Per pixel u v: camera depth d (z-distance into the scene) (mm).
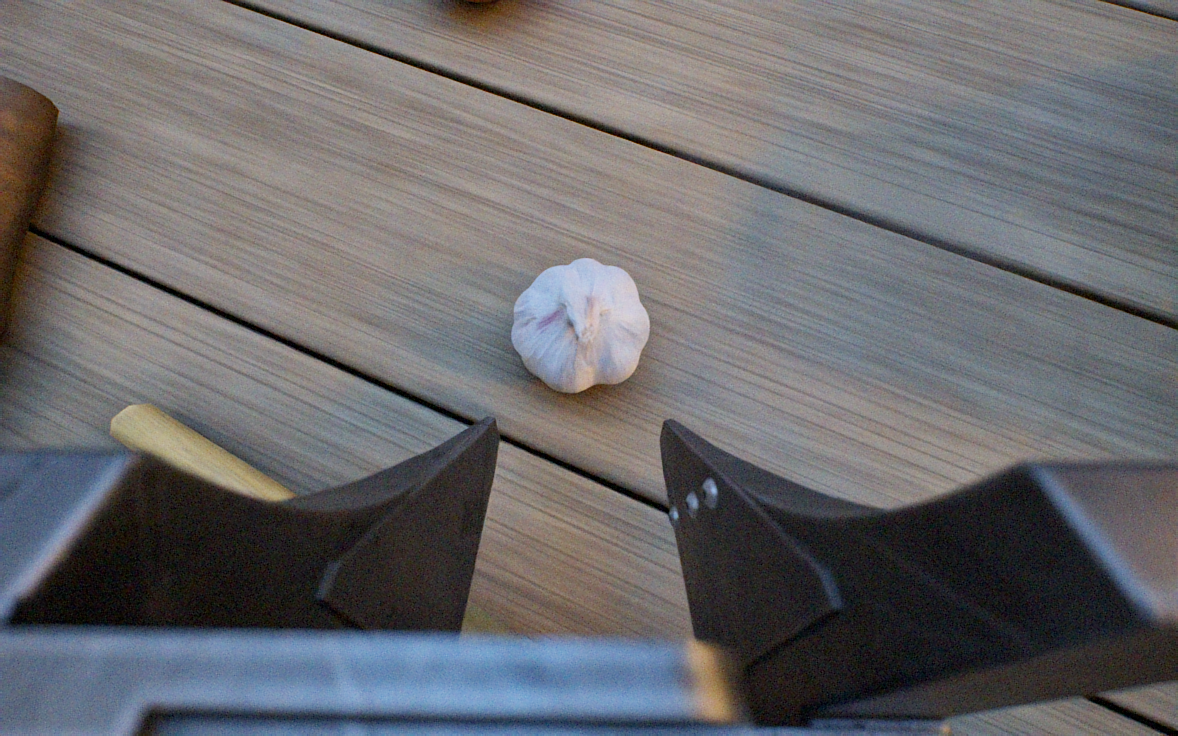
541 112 217
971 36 214
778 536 66
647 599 173
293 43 231
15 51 238
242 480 162
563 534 179
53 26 240
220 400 196
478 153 214
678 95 215
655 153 210
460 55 225
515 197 209
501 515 181
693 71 217
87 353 203
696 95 215
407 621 79
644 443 185
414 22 230
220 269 208
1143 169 198
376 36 229
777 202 203
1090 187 197
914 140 205
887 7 219
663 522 178
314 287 205
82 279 210
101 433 195
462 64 224
